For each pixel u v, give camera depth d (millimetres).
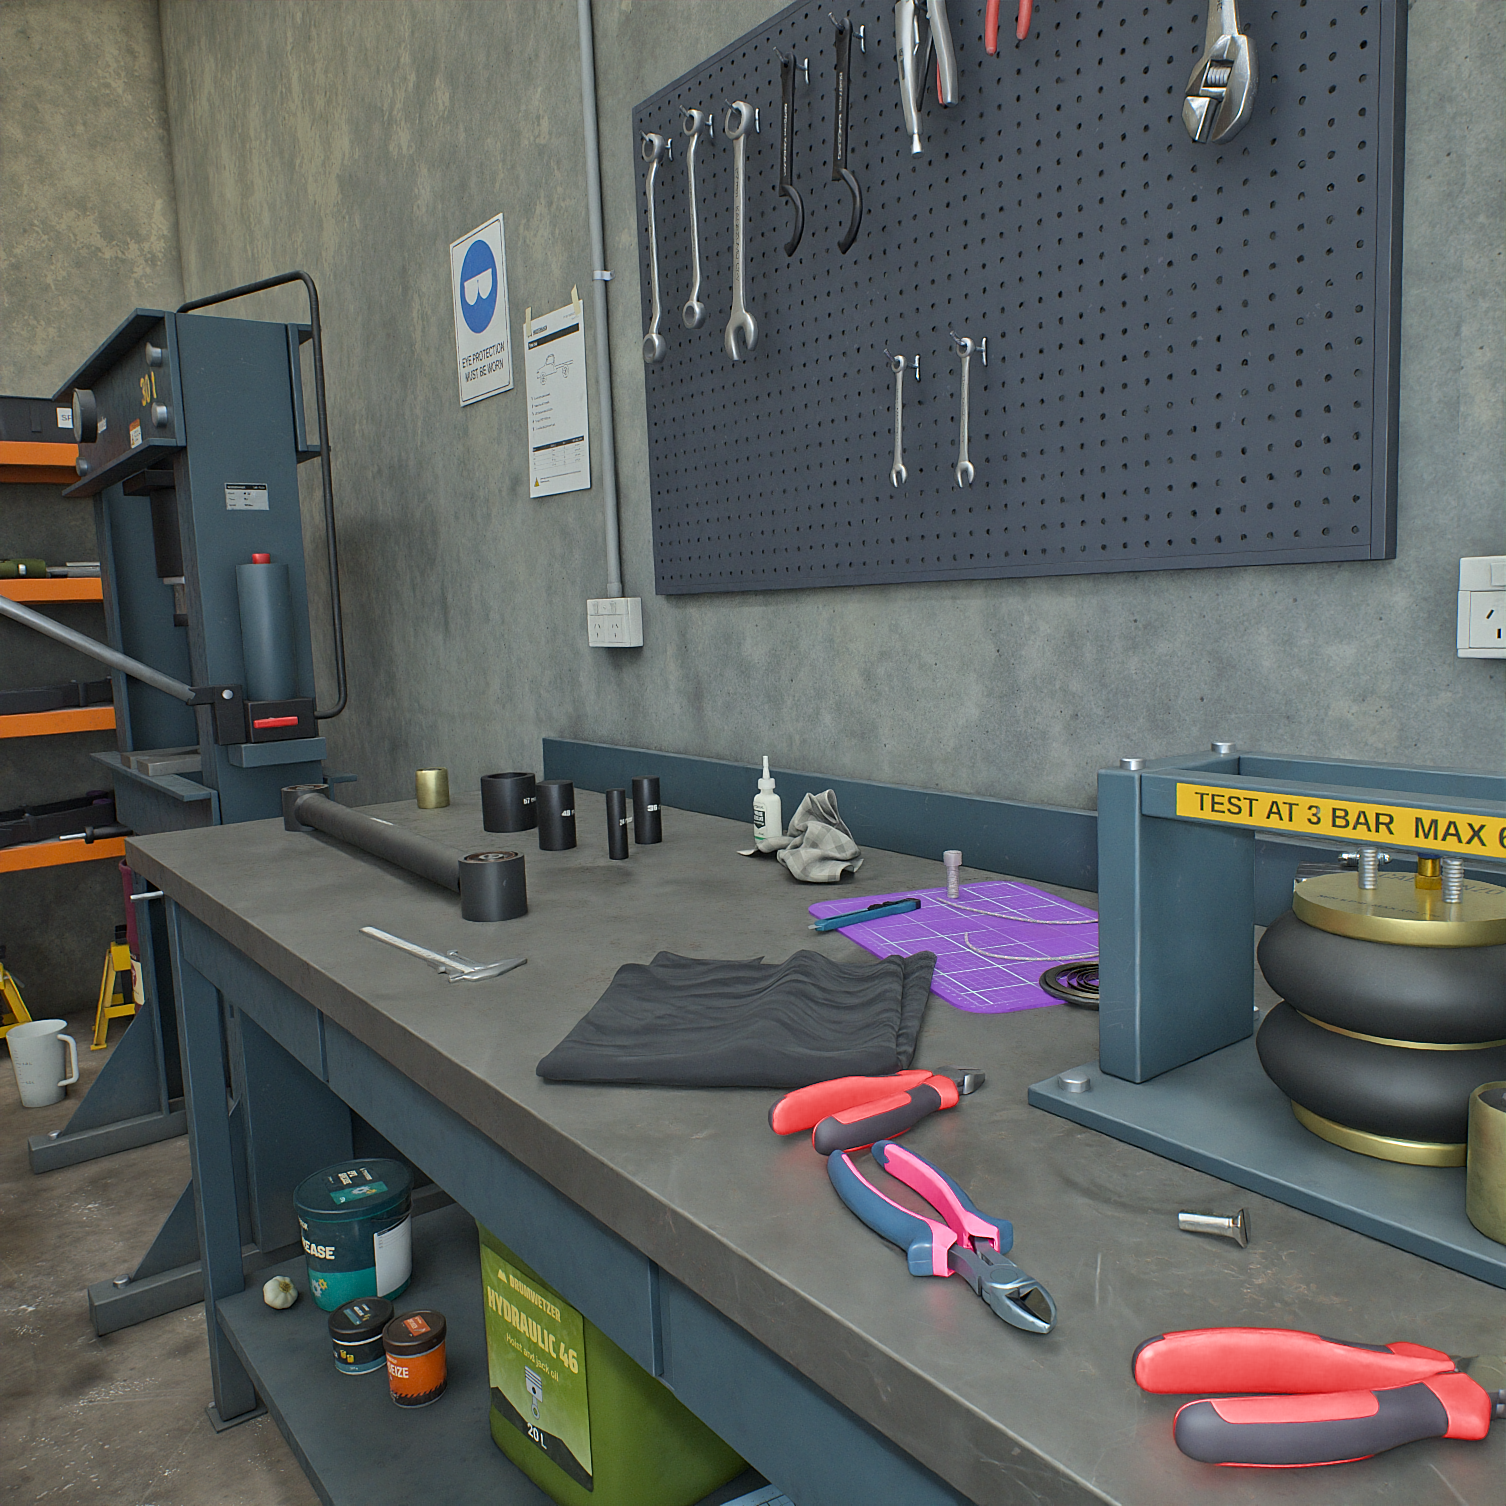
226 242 3522
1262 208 1048
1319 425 1028
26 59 3652
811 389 1535
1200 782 683
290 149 3016
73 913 3887
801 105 1496
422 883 1418
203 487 2101
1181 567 1145
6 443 3256
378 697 2921
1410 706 1012
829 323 1496
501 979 1038
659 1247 651
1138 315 1154
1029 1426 458
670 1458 1359
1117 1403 469
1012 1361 497
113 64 3788
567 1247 847
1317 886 682
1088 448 1214
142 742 2905
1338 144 992
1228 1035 789
